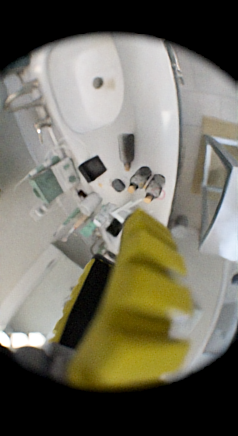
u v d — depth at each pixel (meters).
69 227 0.715
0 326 0.211
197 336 0.439
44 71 0.149
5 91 0.148
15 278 0.429
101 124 0.374
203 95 0.364
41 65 0.120
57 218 0.619
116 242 0.991
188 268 0.992
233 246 0.312
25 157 0.375
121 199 0.436
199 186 0.924
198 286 0.814
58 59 0.132
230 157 0.224
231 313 1.391
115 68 0.187
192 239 1.220
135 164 0.295
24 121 0.288
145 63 0.087
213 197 0.881
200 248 0.456
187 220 1.244
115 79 0.226
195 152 0.748
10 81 0.125
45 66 0.132
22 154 0.359
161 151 0.227
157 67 0.086
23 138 0.333
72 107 0.328
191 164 0.846
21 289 0.404
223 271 0.792
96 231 0.801
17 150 0.333
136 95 0.157
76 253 0.833
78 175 0.471
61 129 0.333
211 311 0.565
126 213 0.436
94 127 0.373
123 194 0.410
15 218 0.410
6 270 0.384
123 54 0.081
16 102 0.213
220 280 0.745
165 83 0.109
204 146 0.654
